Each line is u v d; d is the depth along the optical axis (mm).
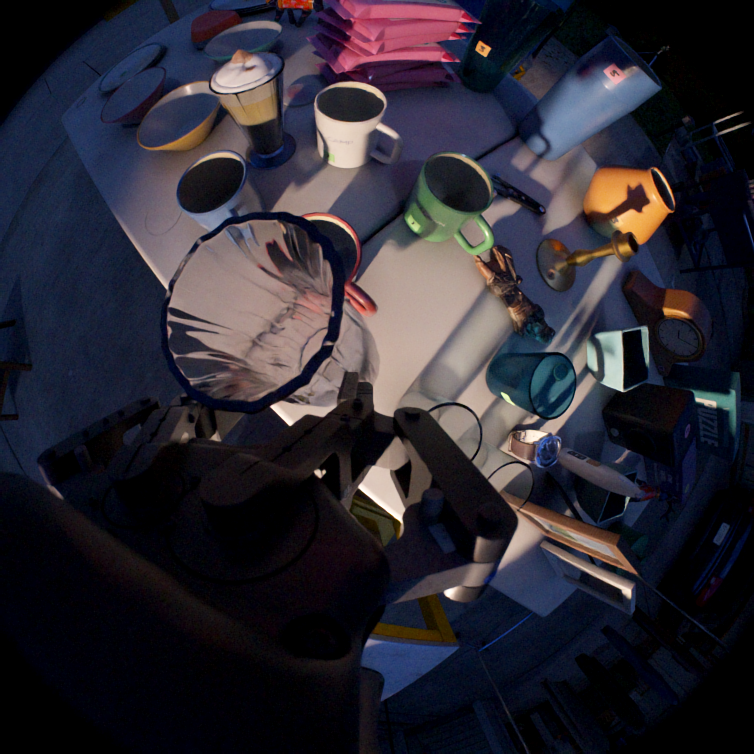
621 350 292
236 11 191
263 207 287
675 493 361
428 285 340
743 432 1742
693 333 274
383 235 327
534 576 434
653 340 382
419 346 348
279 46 254
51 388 887
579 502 383
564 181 345
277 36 201
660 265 1253
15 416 808
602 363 336
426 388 355
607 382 329
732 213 546
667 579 1867
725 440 286
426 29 165
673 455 256
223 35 188
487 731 1203
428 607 534
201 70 241
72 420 930
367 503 942
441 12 137
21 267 737
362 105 246
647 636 2822
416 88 299
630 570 220
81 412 936
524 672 1691
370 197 318
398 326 342
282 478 51
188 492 52
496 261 333
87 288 875
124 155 251
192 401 95
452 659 1429
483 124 319
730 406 250
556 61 972
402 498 85
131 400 977
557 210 349
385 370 346
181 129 257
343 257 318
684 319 279
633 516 468
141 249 286
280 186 302
